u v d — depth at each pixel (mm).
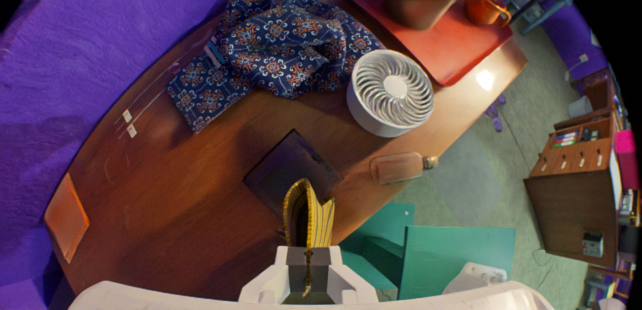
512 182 1099
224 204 319
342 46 270
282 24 256
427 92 259
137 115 316
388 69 260
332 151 315
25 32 75
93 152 319
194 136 316
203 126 305
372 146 314
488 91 308
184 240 321
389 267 746
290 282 108
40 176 272
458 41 303
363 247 1094
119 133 317
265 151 316
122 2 172
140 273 323
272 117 315
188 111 307
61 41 141
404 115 266
